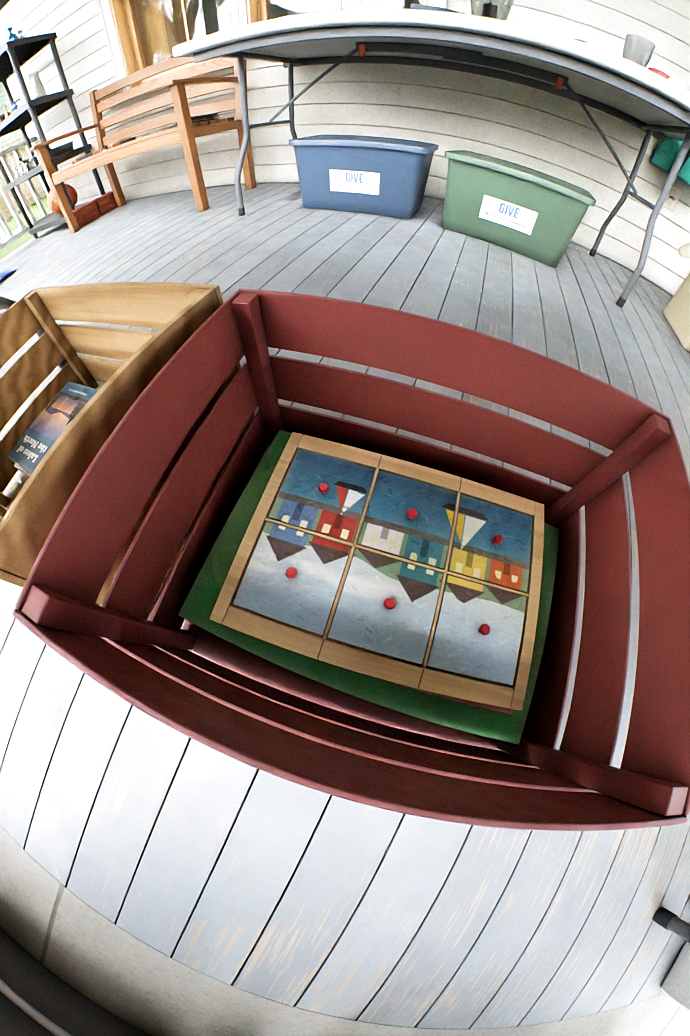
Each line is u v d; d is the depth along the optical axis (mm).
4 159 870
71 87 652
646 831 228
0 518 326
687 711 121
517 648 264
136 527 310
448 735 320
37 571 154
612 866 215
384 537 310
